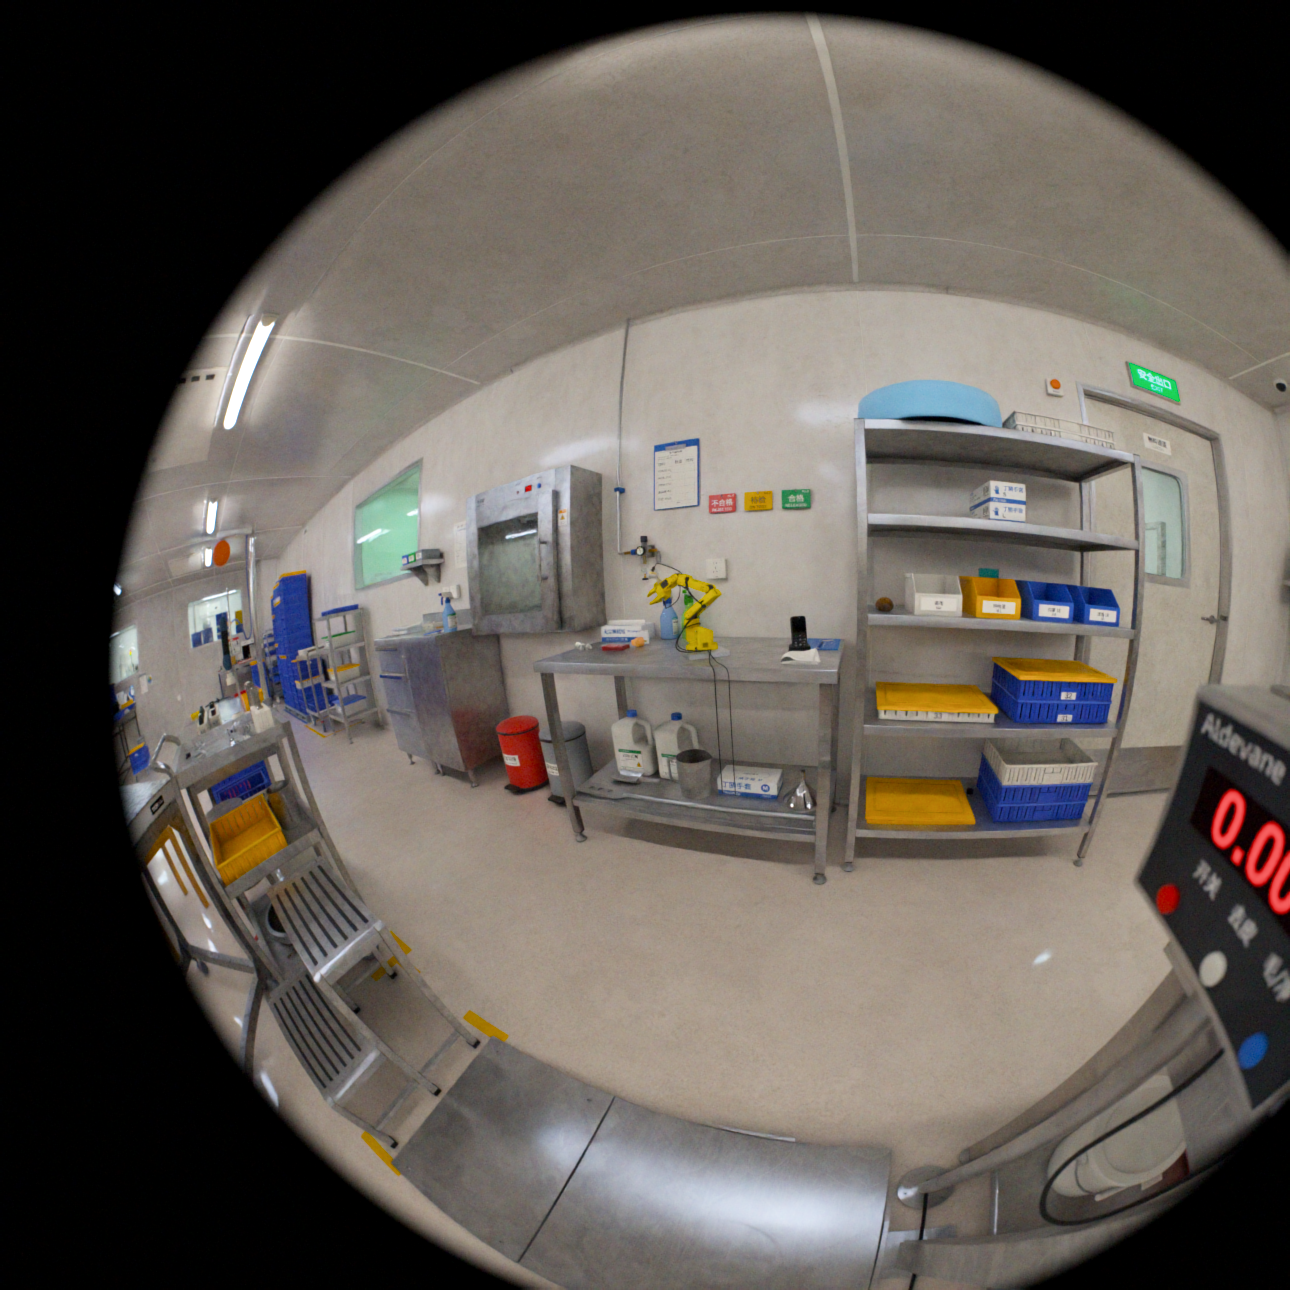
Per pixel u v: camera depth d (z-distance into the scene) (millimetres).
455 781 1943
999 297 1149
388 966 637
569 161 371
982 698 1340
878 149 439
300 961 354
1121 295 770
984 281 1070
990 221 675
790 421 1535
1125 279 655
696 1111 536
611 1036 716
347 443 1578
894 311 1300
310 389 761
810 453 1557
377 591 2341
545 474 1536
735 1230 213
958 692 1419
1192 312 572
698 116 298
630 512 1768
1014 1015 710
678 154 464
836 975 959
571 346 1589
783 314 1395
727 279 1250
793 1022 807
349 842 1161
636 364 1574
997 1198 165
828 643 1566
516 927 1031
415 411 1683
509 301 1046
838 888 1335
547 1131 377
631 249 943
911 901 1235
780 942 1096
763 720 1887
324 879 477
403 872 1120
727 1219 241
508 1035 628
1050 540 1318
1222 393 893
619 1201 243
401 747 1985
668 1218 225
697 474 1656
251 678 3029
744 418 1566
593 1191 252
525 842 1505
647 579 1785
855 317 1344
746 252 1060
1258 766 103
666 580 1389
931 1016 776
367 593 2389
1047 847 1395
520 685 2150
